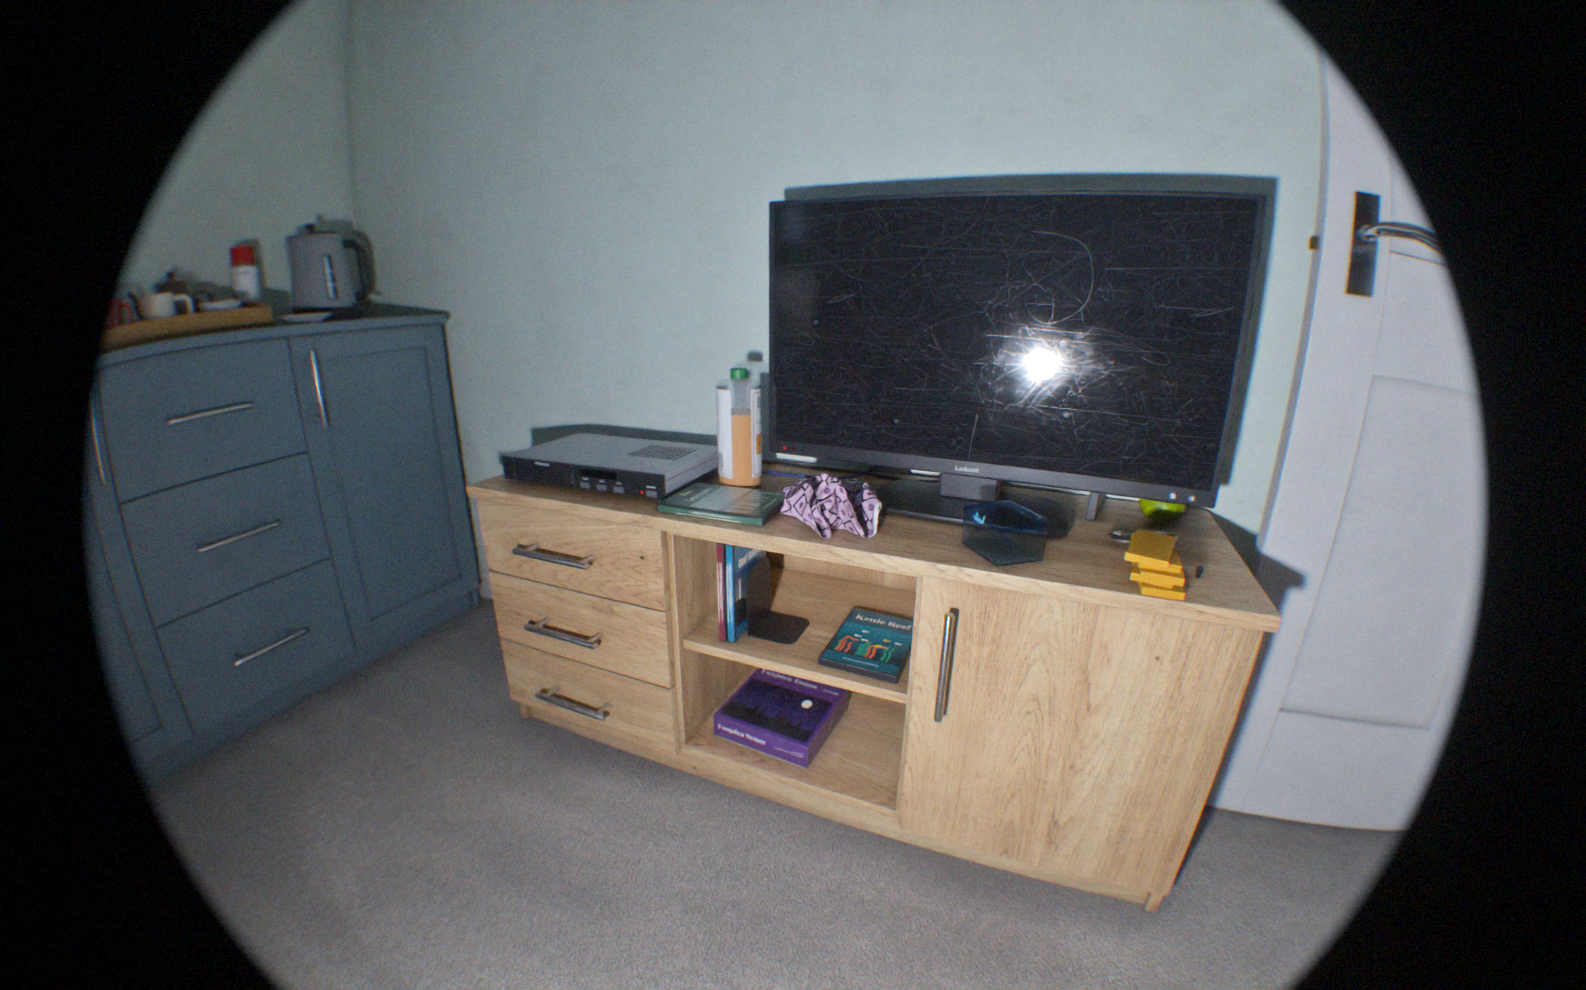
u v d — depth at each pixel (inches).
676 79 46.69
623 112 49.26
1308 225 33.59
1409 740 34.27
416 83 56.80
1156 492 34.02
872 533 35.41
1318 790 37.87
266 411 46.09
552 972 30.92
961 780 35.69
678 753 46.42
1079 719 31.70
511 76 52.34
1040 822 34.41
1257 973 28.66
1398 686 34.42
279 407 47.07
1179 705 29.35
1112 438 34.30
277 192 56.87
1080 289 32.85
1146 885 32.84
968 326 36.09
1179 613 27.73
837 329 39.70
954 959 32.10
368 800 41.94
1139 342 32.28
